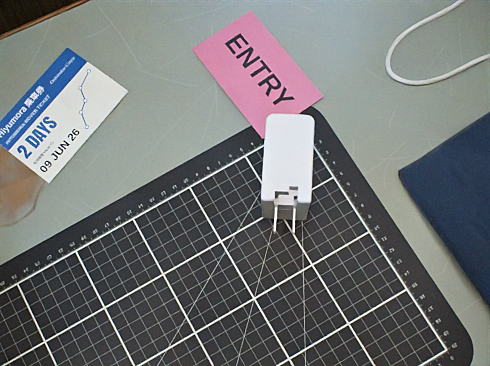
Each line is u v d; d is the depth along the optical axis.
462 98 0.462
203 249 0.442
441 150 0.436
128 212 0.452
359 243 0.437
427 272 0.429
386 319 0.422
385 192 0.448
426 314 0.422
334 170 0.451
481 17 0.478
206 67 0.479
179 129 0.469
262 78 0.472
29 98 0.481
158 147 0.467
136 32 0.492
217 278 0.436
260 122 0.462
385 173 0.451
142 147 0.468
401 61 0.473
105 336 0.431
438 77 0.464
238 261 0.438
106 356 0.427
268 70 0.474
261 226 0.444
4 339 0.434
